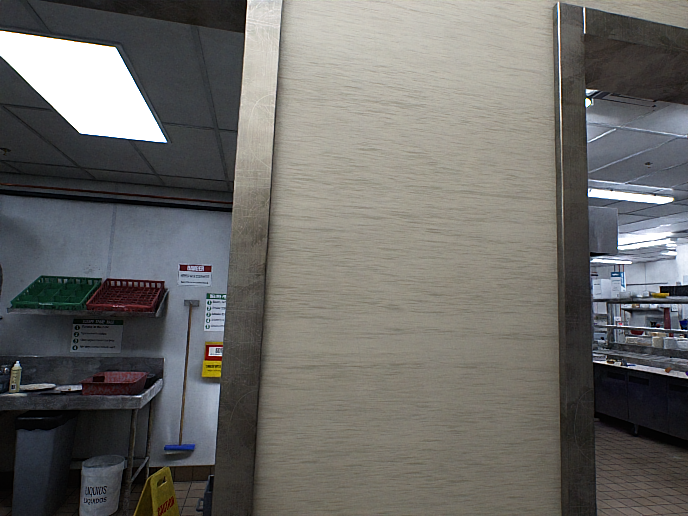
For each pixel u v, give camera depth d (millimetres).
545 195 658
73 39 1827
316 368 559
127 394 3305
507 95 662
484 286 621
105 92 2300
